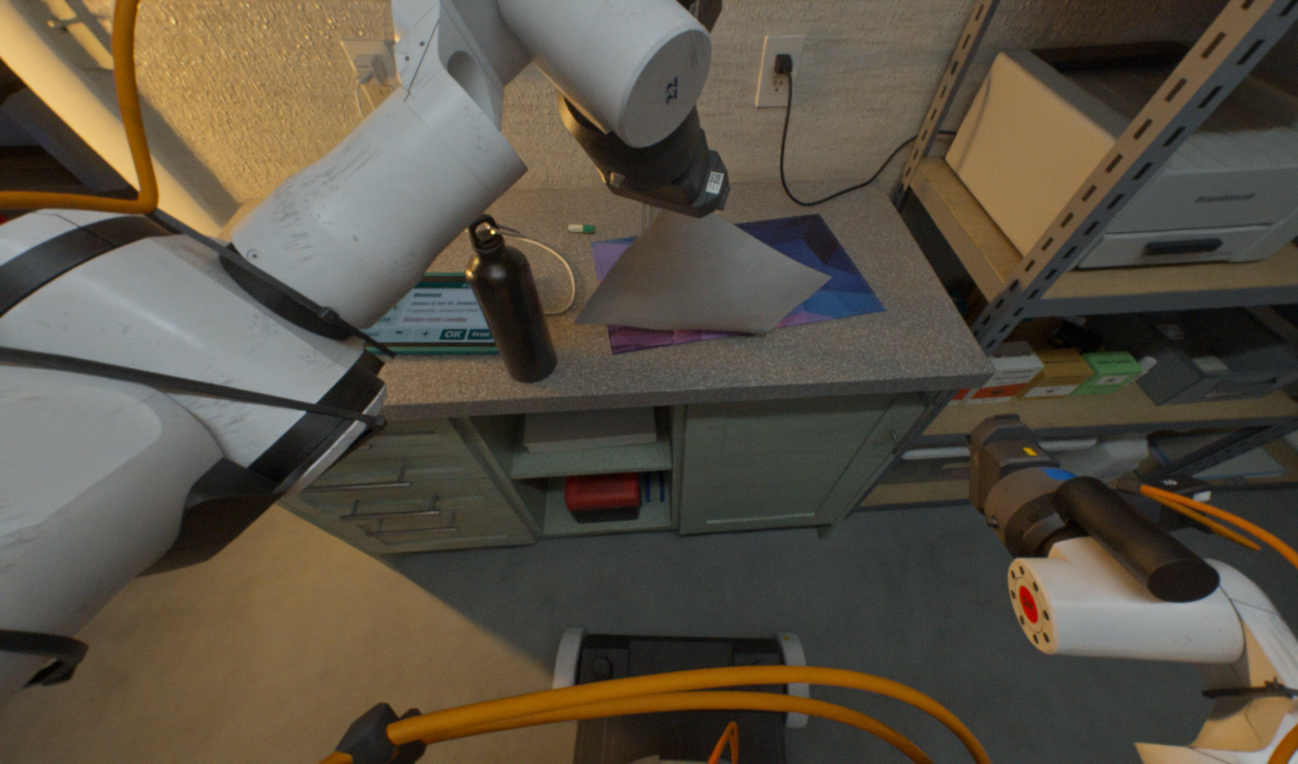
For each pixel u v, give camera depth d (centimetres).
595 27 21.6
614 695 13.2
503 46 26.6
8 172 261.7
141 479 16.9
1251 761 26.6
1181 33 85.5
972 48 82.0
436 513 96.9
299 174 22.3
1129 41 85.7
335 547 142.9
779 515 126.3
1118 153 55.7
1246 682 30.3
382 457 85.1
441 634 129.0
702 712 104.7
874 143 96.9
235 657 126.2
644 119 24.3
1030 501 40.5
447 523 114.8
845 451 97.9
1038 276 67.7
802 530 146.5
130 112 17.9
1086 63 78.0
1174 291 73.2
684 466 96.4
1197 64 48.3
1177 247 69.8
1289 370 102.9
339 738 115.9
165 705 120.5
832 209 93.9
